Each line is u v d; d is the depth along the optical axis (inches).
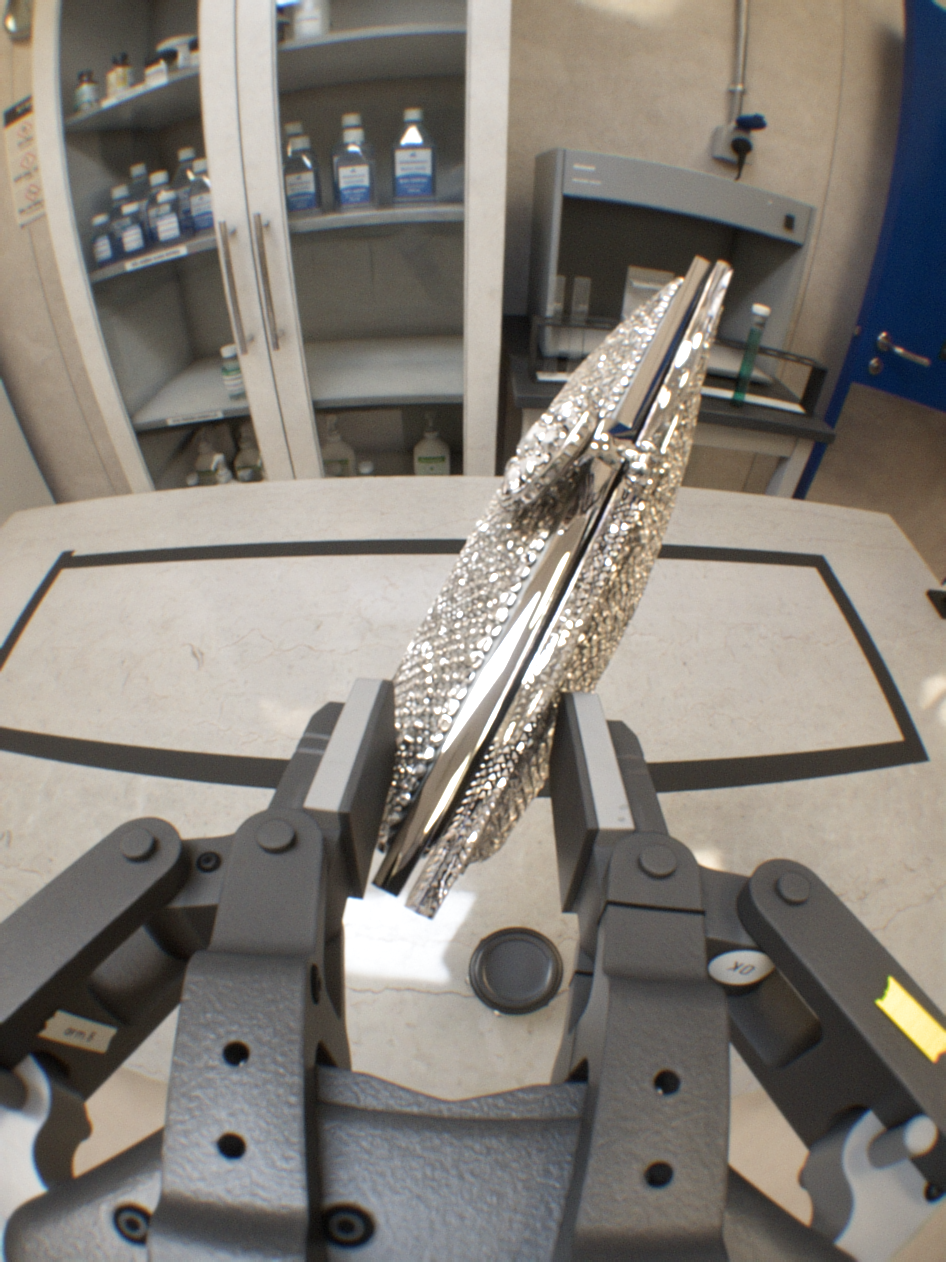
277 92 16.85
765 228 24.67
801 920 1.97
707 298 4.57
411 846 3.31
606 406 4.62
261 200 22.24
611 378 4.98
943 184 21.02
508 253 39.39
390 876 3.25
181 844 2.25
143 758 18.19
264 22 12.51
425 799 3.39
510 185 34.21
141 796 17.11
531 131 30.03
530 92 26.98
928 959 12.26
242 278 26.11
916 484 48.49
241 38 13.10
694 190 23.47
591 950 2.56
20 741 18.06
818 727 19.60
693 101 25.83
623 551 4.34
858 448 45.98
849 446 45.96
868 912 14.07
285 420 34.58
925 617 24.32
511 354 34.82
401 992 13.37
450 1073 11.69
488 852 5.00
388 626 23.08
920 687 20.89
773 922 1.98
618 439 3.86
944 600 24.59
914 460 45.96
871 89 18.80
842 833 16.32
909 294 31.41
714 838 16.65
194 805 17.10
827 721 19.78
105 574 25.50
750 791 17.81
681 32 20.08
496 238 25.34
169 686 20.60
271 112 17.74
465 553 5.66
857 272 35.92
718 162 30.33
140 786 17.38
